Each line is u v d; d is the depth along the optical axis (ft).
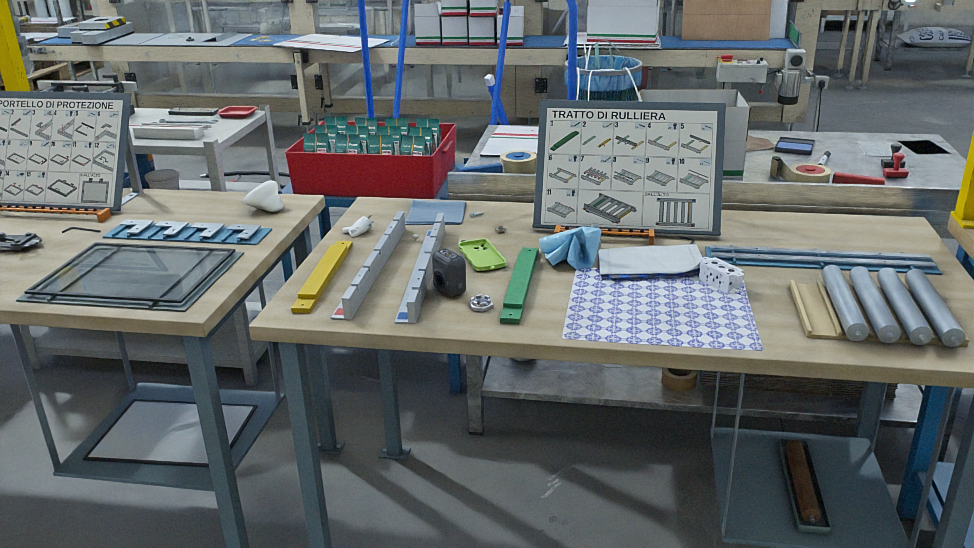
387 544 7.667
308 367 10.427
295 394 6.025
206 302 5.997
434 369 10.309
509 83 18.457
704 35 16.614
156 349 10.273
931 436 7.329
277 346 10.907
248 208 7.646
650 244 6.683
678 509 7.978
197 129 9.098
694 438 8.947
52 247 6.961
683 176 6.830
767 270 6.220
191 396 8.039
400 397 9.785
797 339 5.324
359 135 8.997
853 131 18.659
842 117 19.675
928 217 7.210
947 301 5.720
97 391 10.068
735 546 7.531
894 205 7.215
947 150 8.597
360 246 6.812
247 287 6.383
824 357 5.125
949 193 7.093
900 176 7.896
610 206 6.905
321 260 6.416
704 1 16.577
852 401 8.465
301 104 17.540
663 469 8.507
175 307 5.906
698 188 6.804
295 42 17.466
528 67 18.235
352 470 8.622
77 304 6.006
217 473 6.487
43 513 8.163
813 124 17.511
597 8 16.102
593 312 5.707
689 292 5.927
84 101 7.745
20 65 10.412
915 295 5.634
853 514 6.367
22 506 8.262
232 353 10.140
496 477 8.464
